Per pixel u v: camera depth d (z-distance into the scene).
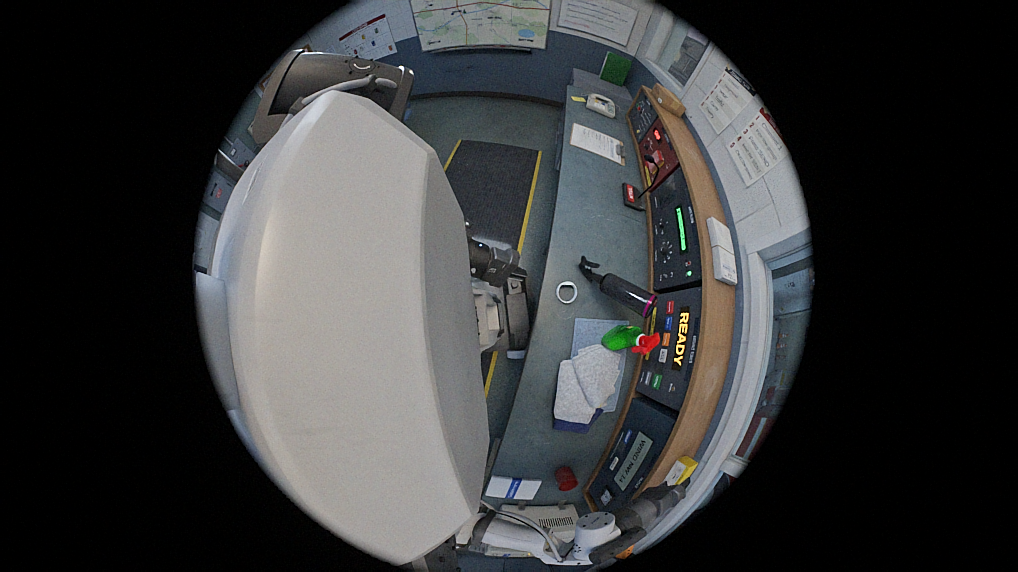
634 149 0.823
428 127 1.815
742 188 0.278
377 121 0.051
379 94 0.096
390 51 1.045
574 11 0.507
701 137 0.446
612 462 0.431
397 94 0.106
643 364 0.556
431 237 0.071
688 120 0.500
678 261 0.498
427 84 1.740
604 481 0.392
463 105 1.910
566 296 0.652
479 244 0.450
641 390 0.507
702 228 0.380
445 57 1.313
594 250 0.687
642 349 0.392
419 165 0.064
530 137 1.750
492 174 1.632
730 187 0.344
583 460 0.506
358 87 0.071
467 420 0.077
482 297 0.521
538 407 0.570
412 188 0.060
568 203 0.728
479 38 1.041
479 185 1.606
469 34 0.981
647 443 0.340
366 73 0.073
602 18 0.481
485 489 0.475
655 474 0.224
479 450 0.083
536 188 1.602
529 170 1.643
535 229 1.518
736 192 0.315
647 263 0.678
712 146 0.390
